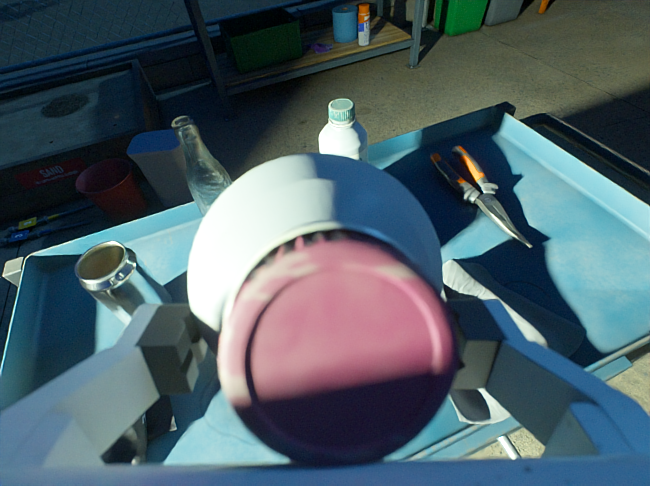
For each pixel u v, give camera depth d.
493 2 2.996
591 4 3.245
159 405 0.384
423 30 3.178
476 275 0.454
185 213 0.576
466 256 0.500
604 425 0.060
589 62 2.554
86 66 2.585
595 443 0.058
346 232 0.058
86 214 1.954
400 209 0.080
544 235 0.512
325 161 0.082
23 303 0.478
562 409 0.071
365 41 2.544
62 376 0.070
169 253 0.554
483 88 2.450
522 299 0.448
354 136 0.453
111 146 1.904
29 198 1.934
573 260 0.480
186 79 2.896
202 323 0.084
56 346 0.465
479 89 2.446
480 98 2.370
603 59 2.564
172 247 0.561
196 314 0.086
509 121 0.651
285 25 2.326
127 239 0.568
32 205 1.967
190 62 2.819
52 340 0.471
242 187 0.082
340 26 2.553
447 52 2.865
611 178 1.775
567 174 0.576
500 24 3.134
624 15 3.025
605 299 0.439
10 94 2.410
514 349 0.077
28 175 1.848
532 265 0.481
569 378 0.069
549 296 0.449
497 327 0.083
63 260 0.551
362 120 2.323
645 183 0.557
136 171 2.058
